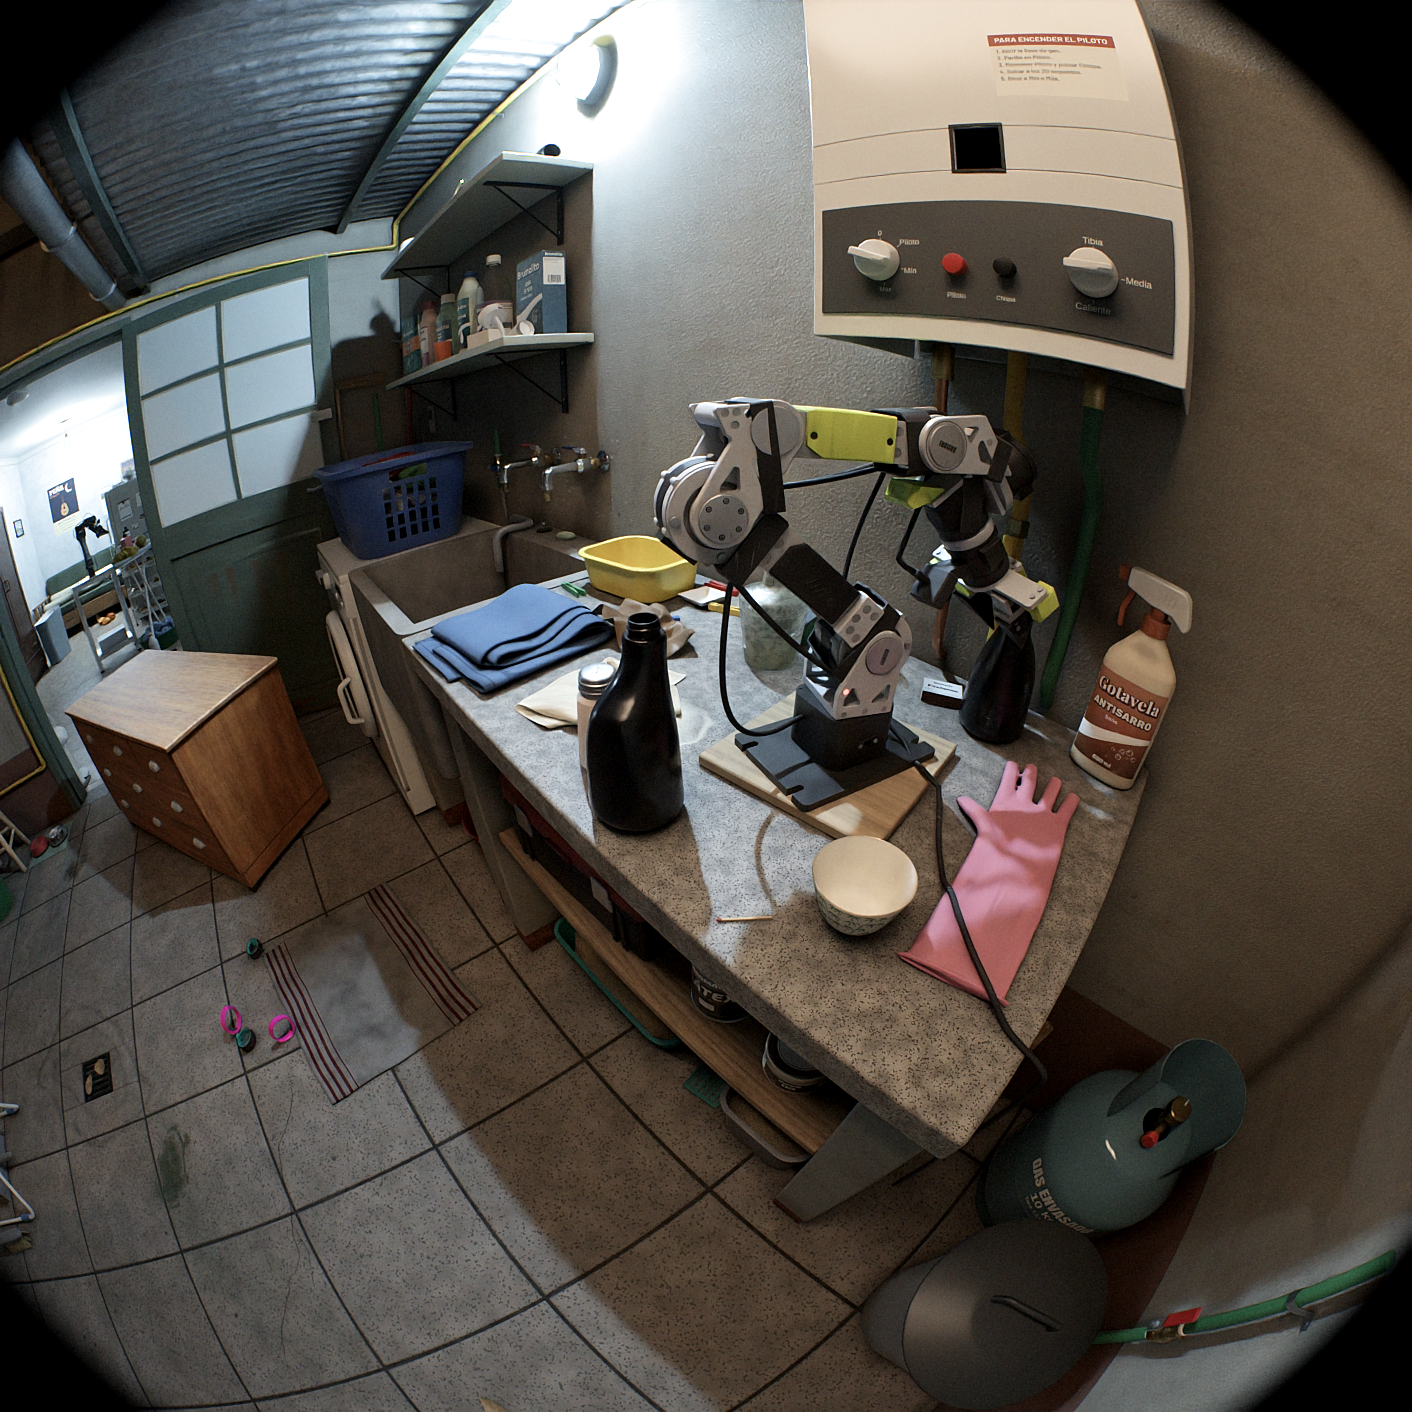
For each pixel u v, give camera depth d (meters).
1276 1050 0.419
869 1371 0.450
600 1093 1.013
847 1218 0.754
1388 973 0.239
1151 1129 0.446
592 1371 0.474
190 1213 0.512
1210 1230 0.267
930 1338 0.323
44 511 3.303
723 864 0.475
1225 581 0.416
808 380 0.738
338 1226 0.641
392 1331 0.466
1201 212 0.223
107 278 0.672
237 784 1.316
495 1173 0.829
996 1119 0.338
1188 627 0.417
